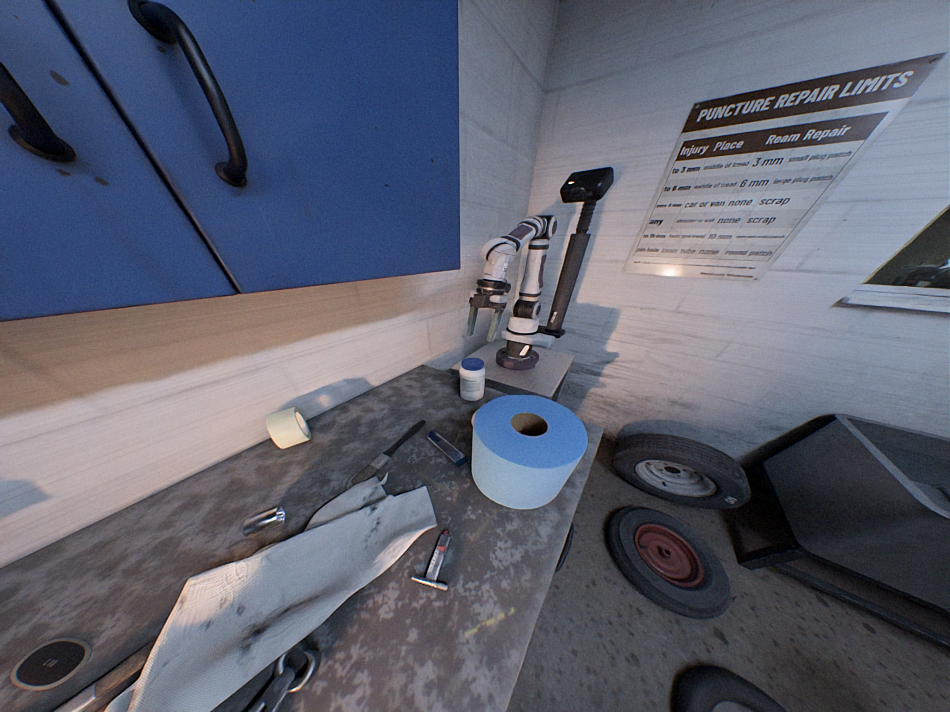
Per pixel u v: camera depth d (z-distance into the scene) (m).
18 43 0.136
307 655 0.262
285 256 0.273
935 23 0.487
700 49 0.640
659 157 0.781
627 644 0.766
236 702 0.244
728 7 0.590
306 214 0.272
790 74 0.594
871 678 0.715
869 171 0.607
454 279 0.868
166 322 0.369
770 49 0.590
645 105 0.739
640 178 0.830
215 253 0.231
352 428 0.600
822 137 0.615
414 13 0.274
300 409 0.604
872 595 0.887
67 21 0.144
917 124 0.548
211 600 0.292
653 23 0.656
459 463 0.501
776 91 0.614
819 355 0.832
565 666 0.724
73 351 0.316
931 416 0.772
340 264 0.324
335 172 0.277
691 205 0.799
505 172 0.847
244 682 0.239
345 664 0.267
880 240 0.651
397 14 0.263
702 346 1.000
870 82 0.549
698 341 0.998
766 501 1.207
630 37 0.688
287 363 0.534
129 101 0.168
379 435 0.580
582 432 0.382
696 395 1.117
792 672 0.722
